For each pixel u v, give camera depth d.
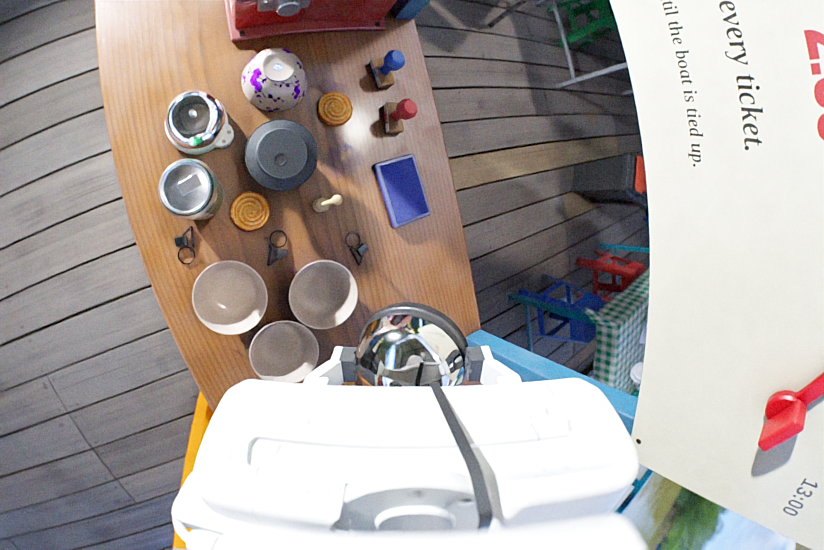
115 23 0.265
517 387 0.149
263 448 0.115
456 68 1.477
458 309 0.601
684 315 0.223
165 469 1.045
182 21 0.312
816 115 0.093
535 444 0.118
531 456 0.113
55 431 0.789
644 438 0.285
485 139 1.620
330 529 0.091
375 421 0.131
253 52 0.370
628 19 0.178
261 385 0.149
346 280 0.453
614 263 2.141
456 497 0.093
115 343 0.929
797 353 0.134
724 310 0.188
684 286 0.217
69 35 0.659
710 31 0.131
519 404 0.138
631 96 2.417
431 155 0.529
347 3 0.365
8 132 0.606
